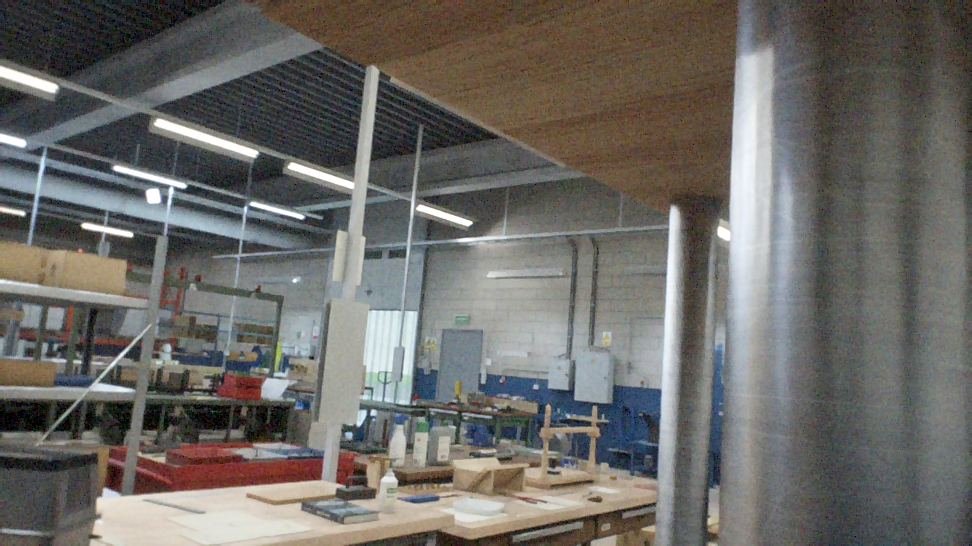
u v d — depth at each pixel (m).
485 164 11.493
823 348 0.167
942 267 0.166
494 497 3.093
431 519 2.285
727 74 0.365
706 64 0.356
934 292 0.164
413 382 14.408
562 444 9.482
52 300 2.316
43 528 1.468
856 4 0.174
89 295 2.224
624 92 0.398
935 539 0.156
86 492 1.603
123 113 9.351
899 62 0.171
